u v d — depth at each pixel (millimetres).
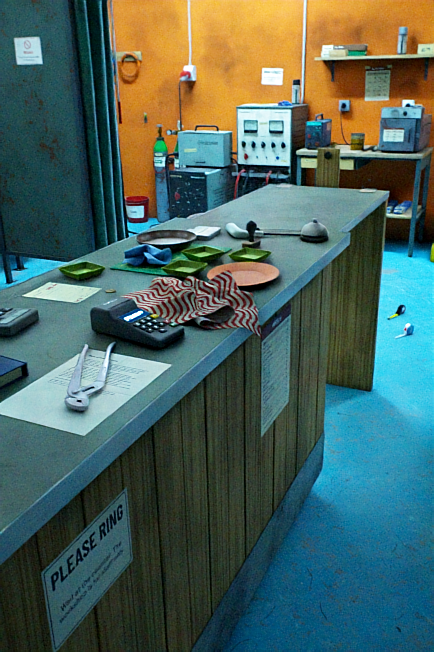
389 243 5525
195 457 1282
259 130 5383
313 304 1900
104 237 4259
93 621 1016
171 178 5509
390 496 2274
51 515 789
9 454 856
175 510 1229
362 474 2400
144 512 1118
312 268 1657
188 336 1223
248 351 1462
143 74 6152
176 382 1045
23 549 828
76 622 963
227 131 5581
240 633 1736
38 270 4971
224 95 5877
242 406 1482
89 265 1640
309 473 2134
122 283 1538
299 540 2071
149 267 1648
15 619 834
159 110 6211
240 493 1556
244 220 2201
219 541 1469
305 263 1666
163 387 1028
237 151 5533
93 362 1120
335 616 1784
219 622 1539
